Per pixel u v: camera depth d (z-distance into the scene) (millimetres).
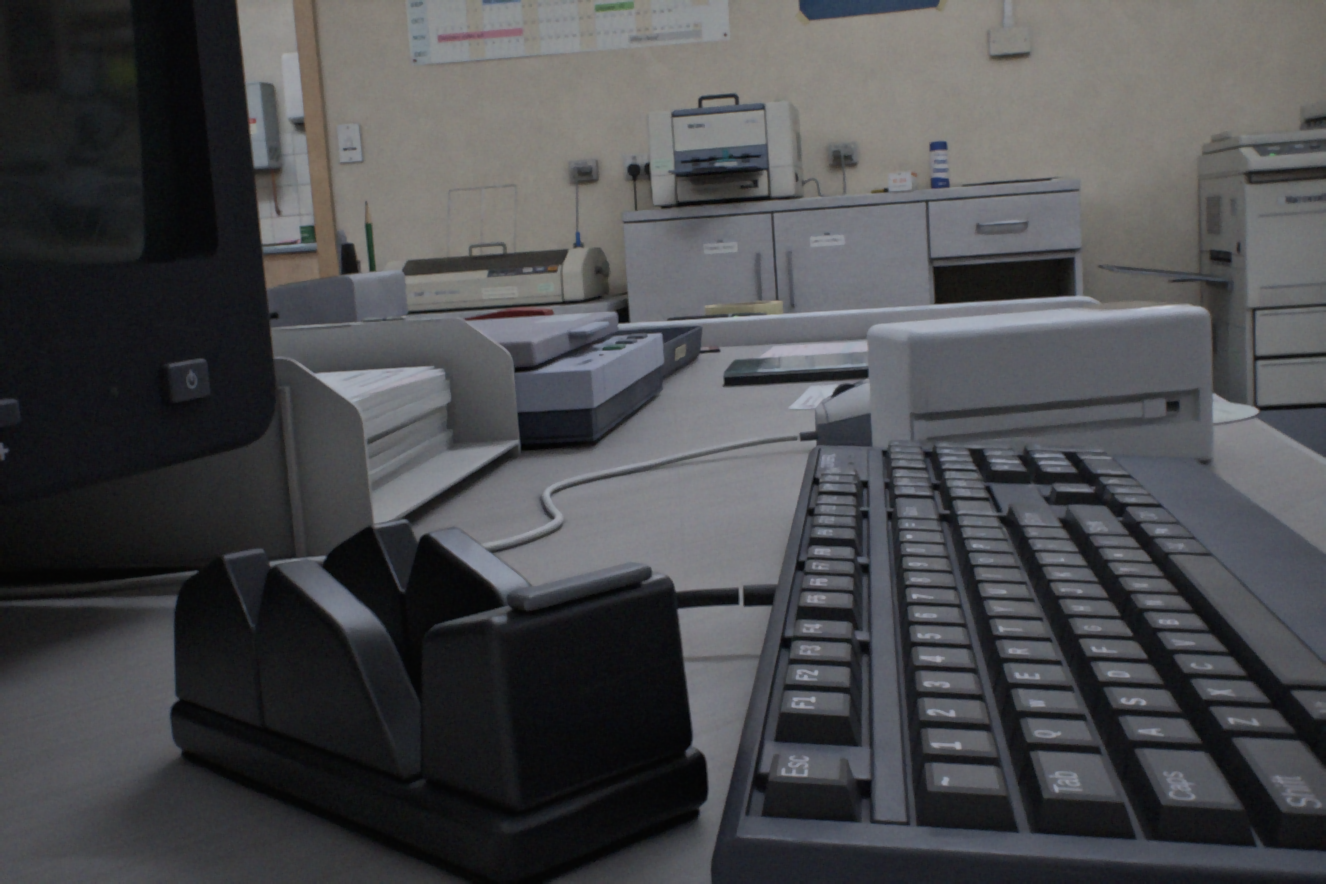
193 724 399
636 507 744
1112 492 559
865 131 4651
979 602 403
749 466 846
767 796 267
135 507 686
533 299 4356
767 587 478
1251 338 3914
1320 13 4416
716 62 4688
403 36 4819
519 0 4749
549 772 312
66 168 535
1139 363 744
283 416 666
